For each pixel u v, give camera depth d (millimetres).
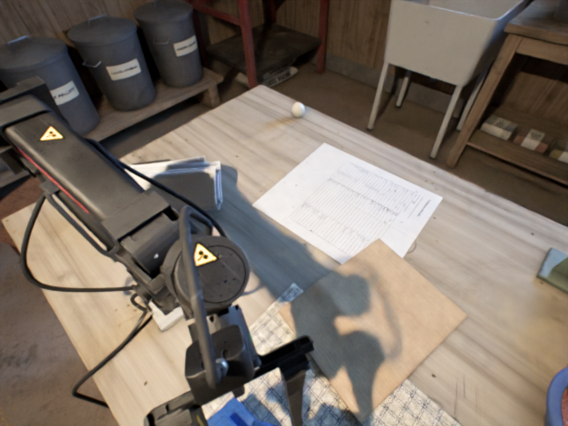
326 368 517
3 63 1594
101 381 523
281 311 582
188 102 2668
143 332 573
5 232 1261
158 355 547
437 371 518
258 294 615
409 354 529
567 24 1371
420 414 477
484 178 1973
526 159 1755
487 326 564
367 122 2405
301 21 2901
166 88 2355
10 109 340
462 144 1903
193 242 263
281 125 986
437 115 2437
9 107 342
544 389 499
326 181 815
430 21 1619
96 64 1869
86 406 1225
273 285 627
